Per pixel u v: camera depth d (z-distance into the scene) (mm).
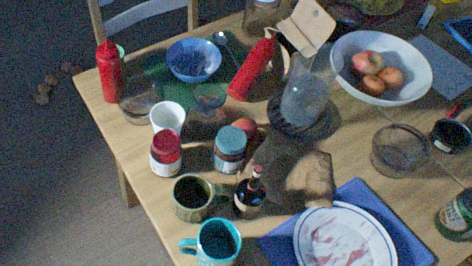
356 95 1041
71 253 1594
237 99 1102
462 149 994
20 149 1878
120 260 1579
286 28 1162
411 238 877
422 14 1307
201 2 2531
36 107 2026
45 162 1838
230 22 1304
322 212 895
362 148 1021
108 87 1047
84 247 1608
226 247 862
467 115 1086
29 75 2154
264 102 1108
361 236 872
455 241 877
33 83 2121
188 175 897
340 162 996
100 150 1879
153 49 1227
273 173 970
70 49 2273
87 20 2421
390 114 1086
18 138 1915
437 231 893
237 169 959
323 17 1073
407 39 1256
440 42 1256
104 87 1054
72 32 2357
